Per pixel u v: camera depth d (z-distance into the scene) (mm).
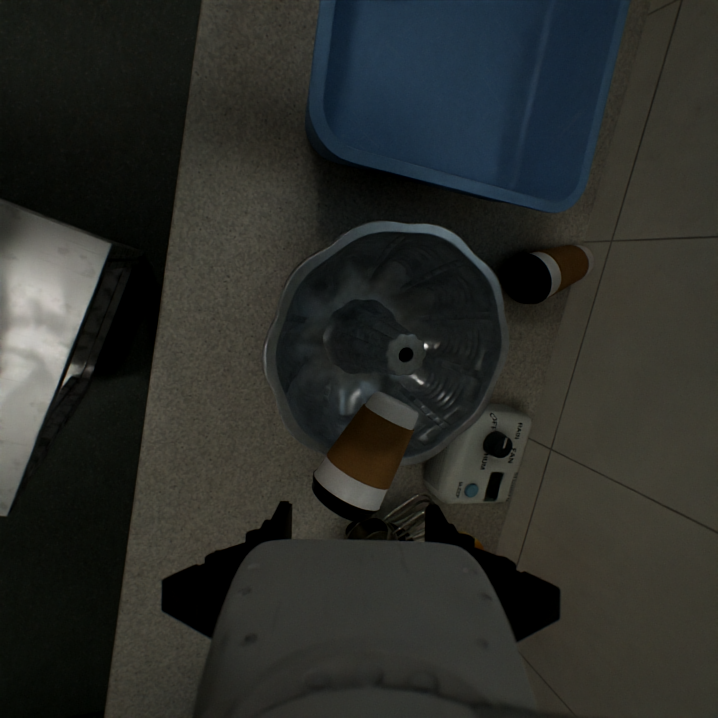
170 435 454
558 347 619
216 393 462
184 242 419
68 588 1291
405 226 389
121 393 1226
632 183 548
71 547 1268
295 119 431
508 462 550
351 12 424
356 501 358
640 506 491
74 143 1063
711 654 416
